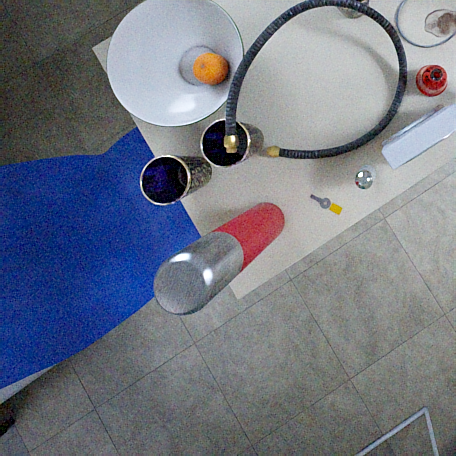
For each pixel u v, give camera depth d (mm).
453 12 686
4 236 693
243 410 1316
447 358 1329
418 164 661
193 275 389
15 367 600
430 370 1325
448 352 1330
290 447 1304
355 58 679
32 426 1314
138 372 1329
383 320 1342
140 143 952
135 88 621
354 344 1335
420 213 1375
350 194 656
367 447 1294
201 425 1312
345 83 674
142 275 863
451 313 1343
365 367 1327
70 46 1438
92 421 1315
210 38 662
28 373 603
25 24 1447
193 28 656
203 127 668
